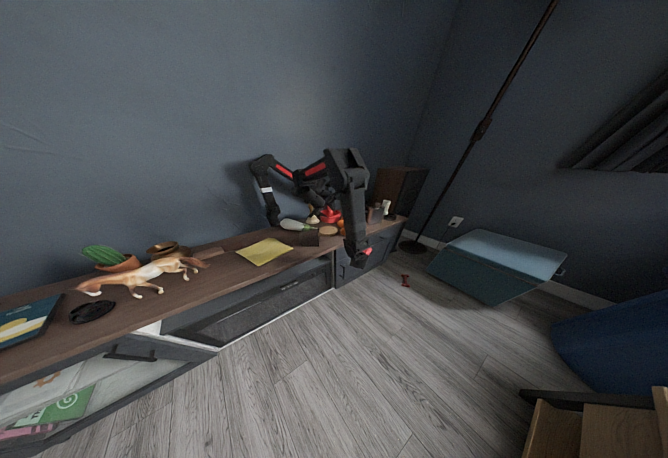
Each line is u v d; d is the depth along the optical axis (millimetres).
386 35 685
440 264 1065
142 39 402
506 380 657
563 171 770
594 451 367
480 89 839
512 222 1004
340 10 562
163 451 524
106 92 420
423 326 862
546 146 772
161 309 418
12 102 365
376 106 865
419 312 936
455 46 831
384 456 504
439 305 973
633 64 556
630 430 354
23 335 355
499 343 779
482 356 733
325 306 989
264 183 695
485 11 718
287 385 662
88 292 346
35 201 464
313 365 721
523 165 856
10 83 352
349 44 635
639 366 521
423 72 893
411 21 704
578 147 710
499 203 1006
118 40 387
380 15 632
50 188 464
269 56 538
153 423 579
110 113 442
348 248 482
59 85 382
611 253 782
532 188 872
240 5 448
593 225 782
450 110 966
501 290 835
